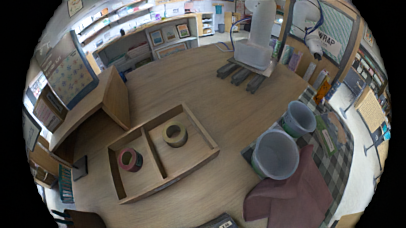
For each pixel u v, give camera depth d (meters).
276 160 0.201
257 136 0.244
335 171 0.142
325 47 0.339
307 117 0.219
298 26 0.237
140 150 0.223
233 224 0.114
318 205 0.107
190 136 0.244
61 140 0.102
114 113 0.199
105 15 1.200
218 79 0.379
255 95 0.326
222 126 0.265
